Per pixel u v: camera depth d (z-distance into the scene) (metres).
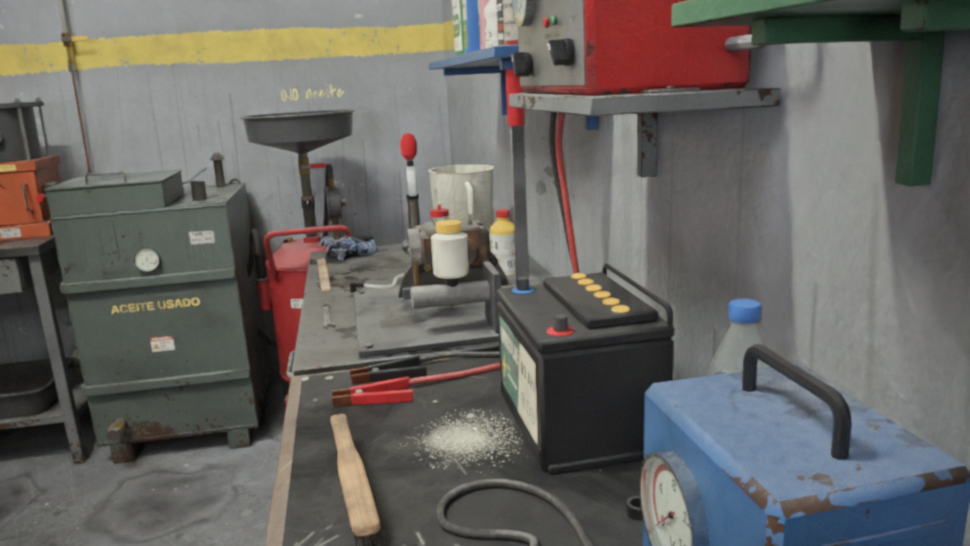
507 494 0.855
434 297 1.366
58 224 2.505
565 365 0.864
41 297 2.589
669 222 1.131
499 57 1.252
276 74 3.129
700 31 0.799
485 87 2.430
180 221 2.588
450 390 1.152
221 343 2.725
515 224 1.351
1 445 2.940
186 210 2.583
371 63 3.199
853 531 0.463
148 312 2.642
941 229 0.604
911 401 0.657
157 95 3.052
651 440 0.634
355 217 3.350
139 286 2.592
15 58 2.905
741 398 0.600
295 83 3.154
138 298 2.622
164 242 2.594
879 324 0.690
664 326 0.883
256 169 3.209
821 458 0.501
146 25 2.977
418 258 1.422
